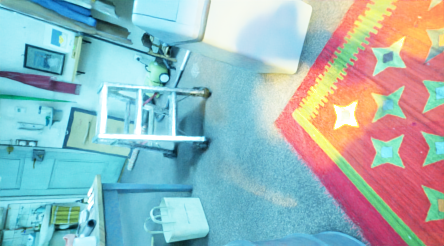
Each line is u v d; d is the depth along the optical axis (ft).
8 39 8.753
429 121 3.209
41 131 10.701
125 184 6.632
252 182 5.544
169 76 9.936
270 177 5.140
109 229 5.644
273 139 5.195
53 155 11.789
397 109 3.485
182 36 3.845
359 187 3.742
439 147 3.108
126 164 13.264
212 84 7.383
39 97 10.108
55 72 9.714
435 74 3.229
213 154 6.907
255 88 5.835
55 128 11.059
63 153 11.901
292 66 4.800
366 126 3.764
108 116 11.296
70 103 10.638
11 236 13.736
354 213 3.758
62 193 13.254
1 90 9.558
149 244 9.594
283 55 4.640
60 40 9.141
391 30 3.681
